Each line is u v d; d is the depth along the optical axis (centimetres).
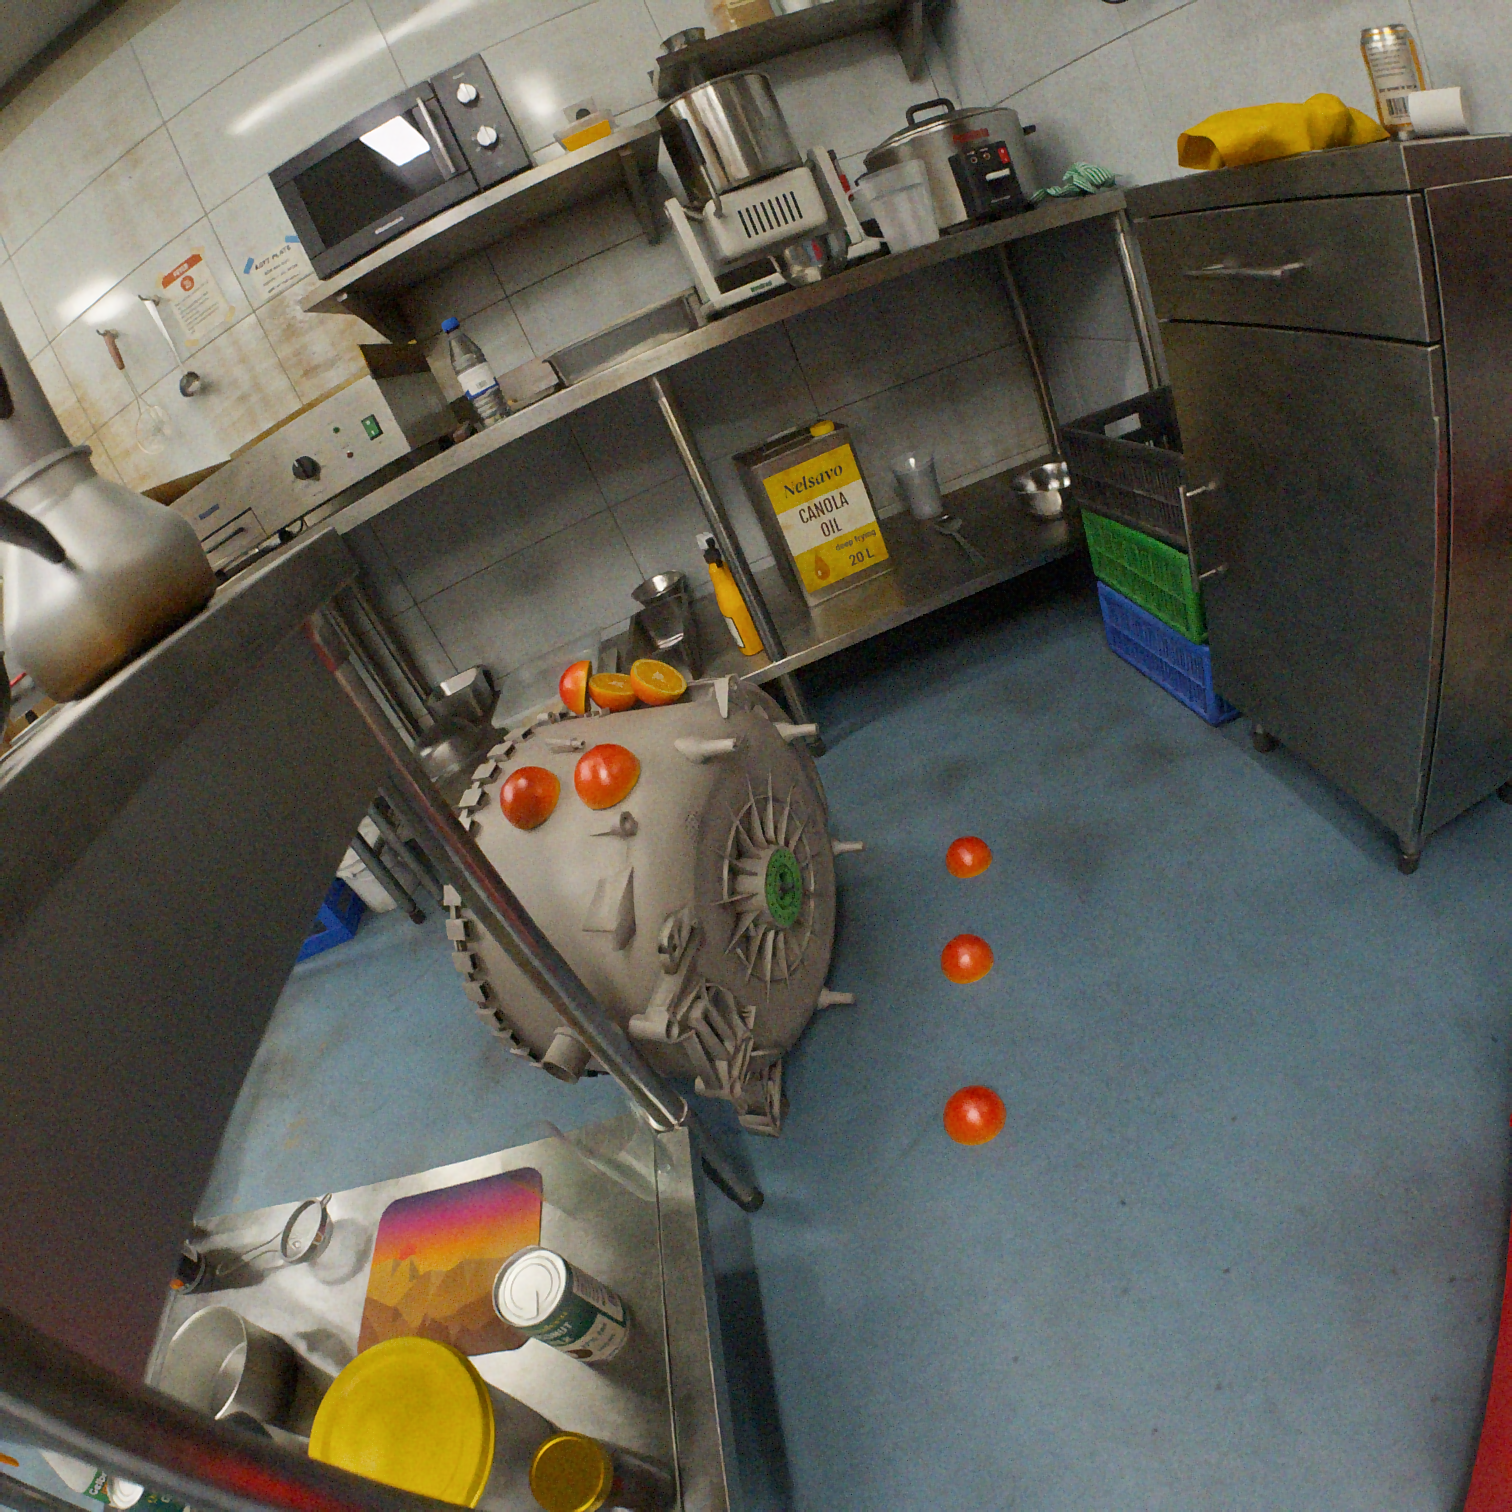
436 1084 130.0
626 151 128.0
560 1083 120.4
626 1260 66.0
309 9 124.0
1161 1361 57.7
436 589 201.5
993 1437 58.1
